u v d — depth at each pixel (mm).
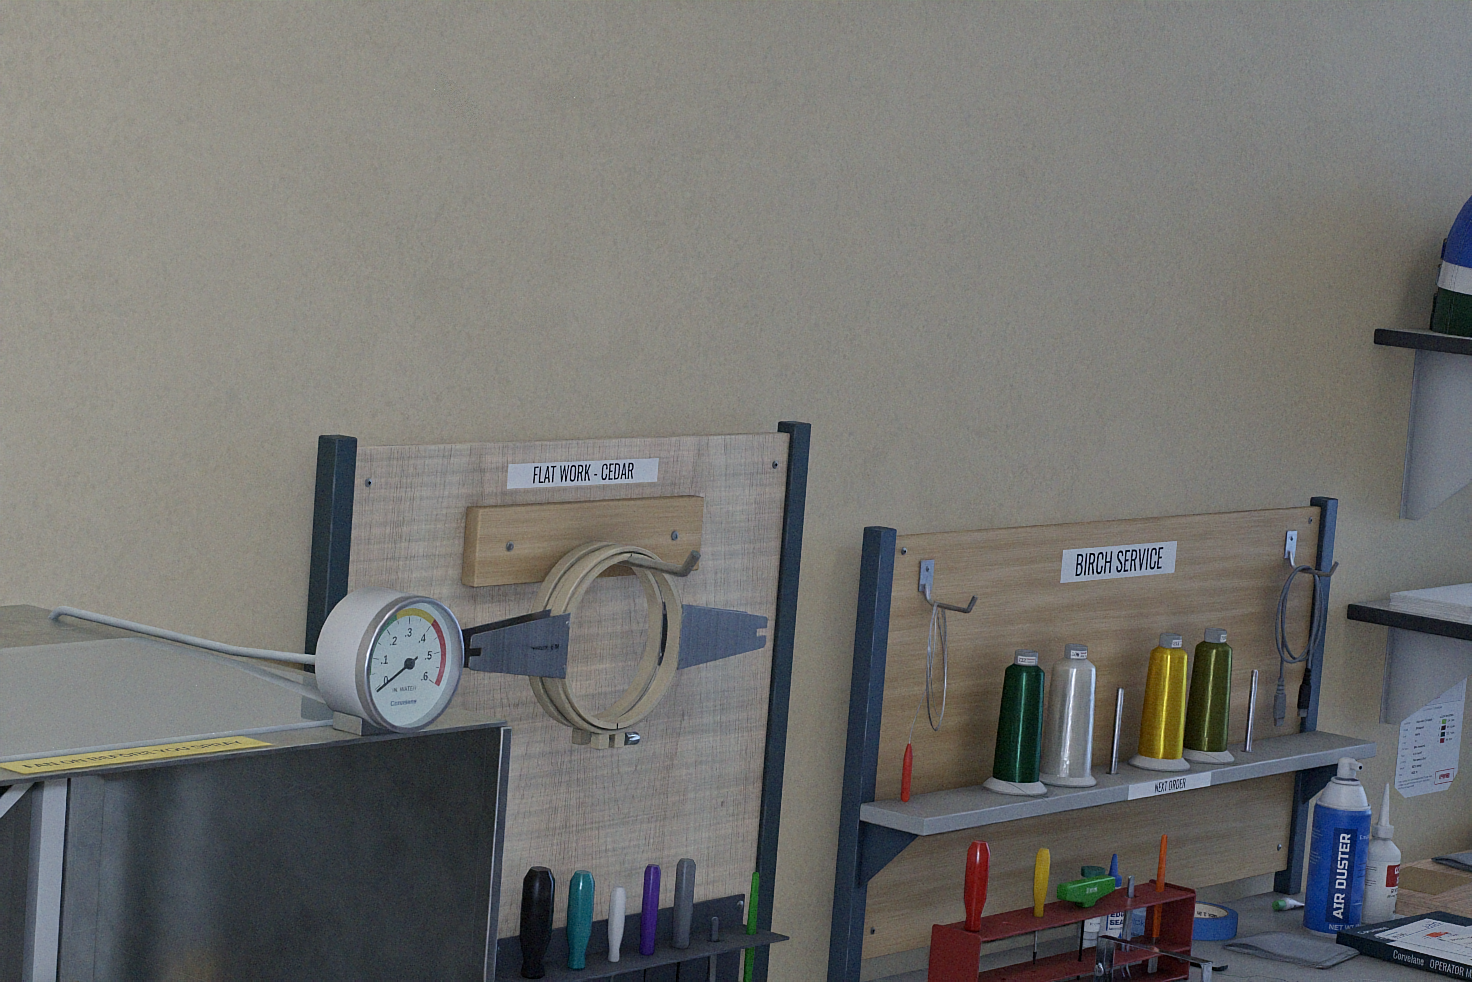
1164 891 3803
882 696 3620
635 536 3288
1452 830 4666
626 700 3281
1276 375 4196
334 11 3001
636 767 3359
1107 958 3682
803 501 3486
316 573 3026
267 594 3030
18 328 2794
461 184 3141
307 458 3044
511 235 3197
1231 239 4086
